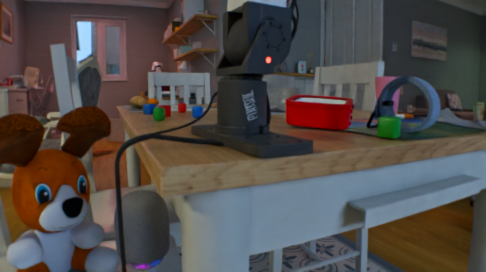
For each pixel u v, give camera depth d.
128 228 0.425
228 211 0.306
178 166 0.257
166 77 1.936
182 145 0.355
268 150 0.286
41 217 0.492
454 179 0.484
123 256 0.330
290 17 0.363
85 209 0.543
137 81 5.770
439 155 0.404
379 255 1.597
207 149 0.331
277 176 0.295
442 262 1.482
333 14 3.702
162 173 0.250
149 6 5.692
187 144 0.362
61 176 0.515
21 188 0.488
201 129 0.413
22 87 3.326
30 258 0.476
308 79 3.644
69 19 5.154
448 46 5.014
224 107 0.359
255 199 0.339
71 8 5.144
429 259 1.522
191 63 4.415
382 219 0.381
